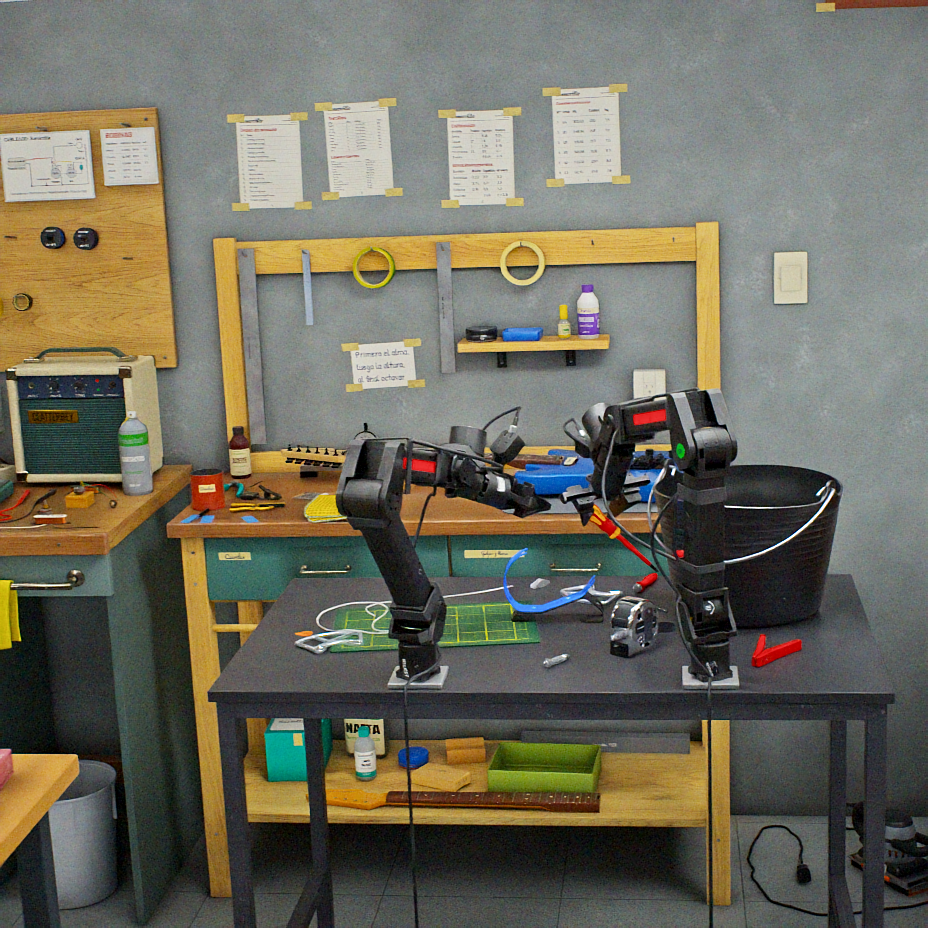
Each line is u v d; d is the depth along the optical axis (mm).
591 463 3678
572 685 2644
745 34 3645
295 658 2830
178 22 3786
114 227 3889
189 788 3981
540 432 3898
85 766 3867
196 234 3890
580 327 3764
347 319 3892
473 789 3784
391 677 2691
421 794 3709
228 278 3878
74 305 3943
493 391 3889
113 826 3767
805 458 3837
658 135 3715
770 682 2617
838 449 3823
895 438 3802
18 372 3777
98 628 4142
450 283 3799
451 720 4084
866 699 2559
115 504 3603
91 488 3749
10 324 3972
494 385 3886
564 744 3866
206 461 4011
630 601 2773
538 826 4041
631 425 2726
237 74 3796
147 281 3909
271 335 3923
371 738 3861
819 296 3751
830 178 3691
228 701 2689
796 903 3604
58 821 3658
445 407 3911
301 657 2833
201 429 3995
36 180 3864
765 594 2847
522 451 3890
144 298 3919
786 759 4004
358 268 3823
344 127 3793
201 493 3624
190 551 3572
